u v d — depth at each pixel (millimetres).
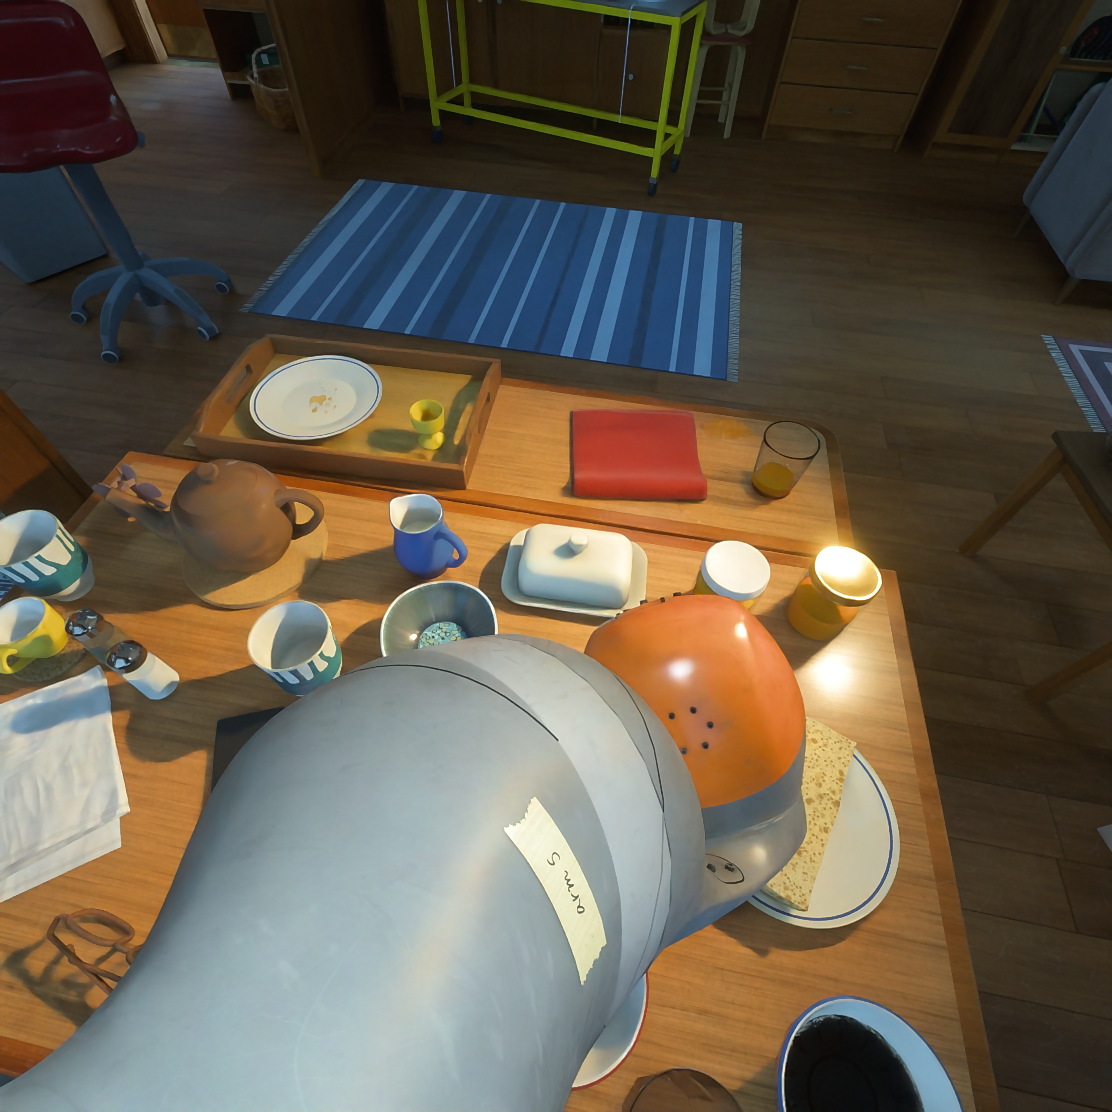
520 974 115
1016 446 1993
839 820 586
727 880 272
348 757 141
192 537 658
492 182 3103
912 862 571
